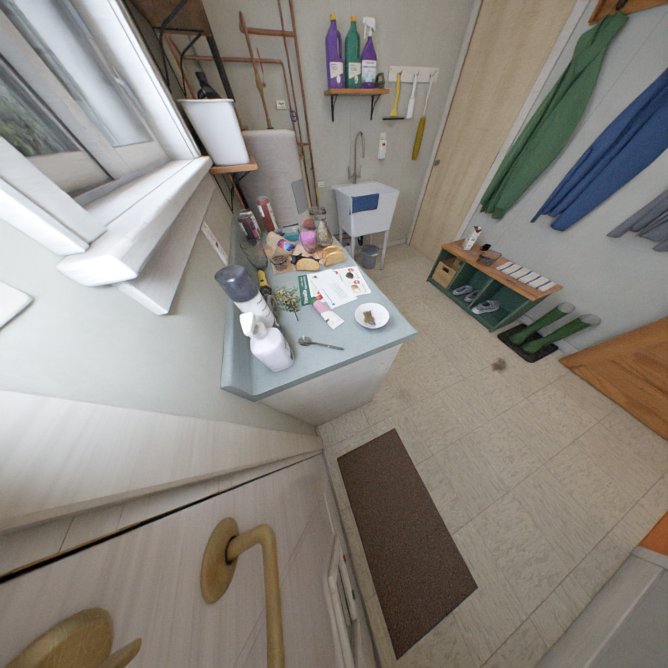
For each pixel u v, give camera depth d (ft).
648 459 3.115
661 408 3.202
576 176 3.214
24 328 0.361
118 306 0.562
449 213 6.176
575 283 3.960
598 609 2.129
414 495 2.884
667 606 1.943
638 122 2.653
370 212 5.101
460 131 5.052
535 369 4.273
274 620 0.515
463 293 5.752
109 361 0.486
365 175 5.803
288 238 2.638
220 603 0.555
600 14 2.744
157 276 0.715
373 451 3.284
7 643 0.251
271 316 1.286
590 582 2.316
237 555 0.605
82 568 0.332
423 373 4.284
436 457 3.214
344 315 1.631
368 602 2.264
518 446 3.288
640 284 3.221
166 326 0.723
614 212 3.224
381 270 7.290
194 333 0.880
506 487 2.930
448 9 3.928
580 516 2.697
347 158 5.267
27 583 0.279
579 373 4.079
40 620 0.278
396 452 3.265
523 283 4.118
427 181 6.521
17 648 0.256
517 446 3.289
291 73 3.731
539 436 3.381
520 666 1.975
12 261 0.377
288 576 0.967
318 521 1.767
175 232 0.956
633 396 3.456
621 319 3.543
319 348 1.399
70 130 0.936
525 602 2.234
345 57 3.727
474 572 2.391
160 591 0.428
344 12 3.468
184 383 0.711
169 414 0.556
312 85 3.990
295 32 3.352
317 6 3.315
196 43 3.139
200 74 2.367
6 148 0.395
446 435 3.434
